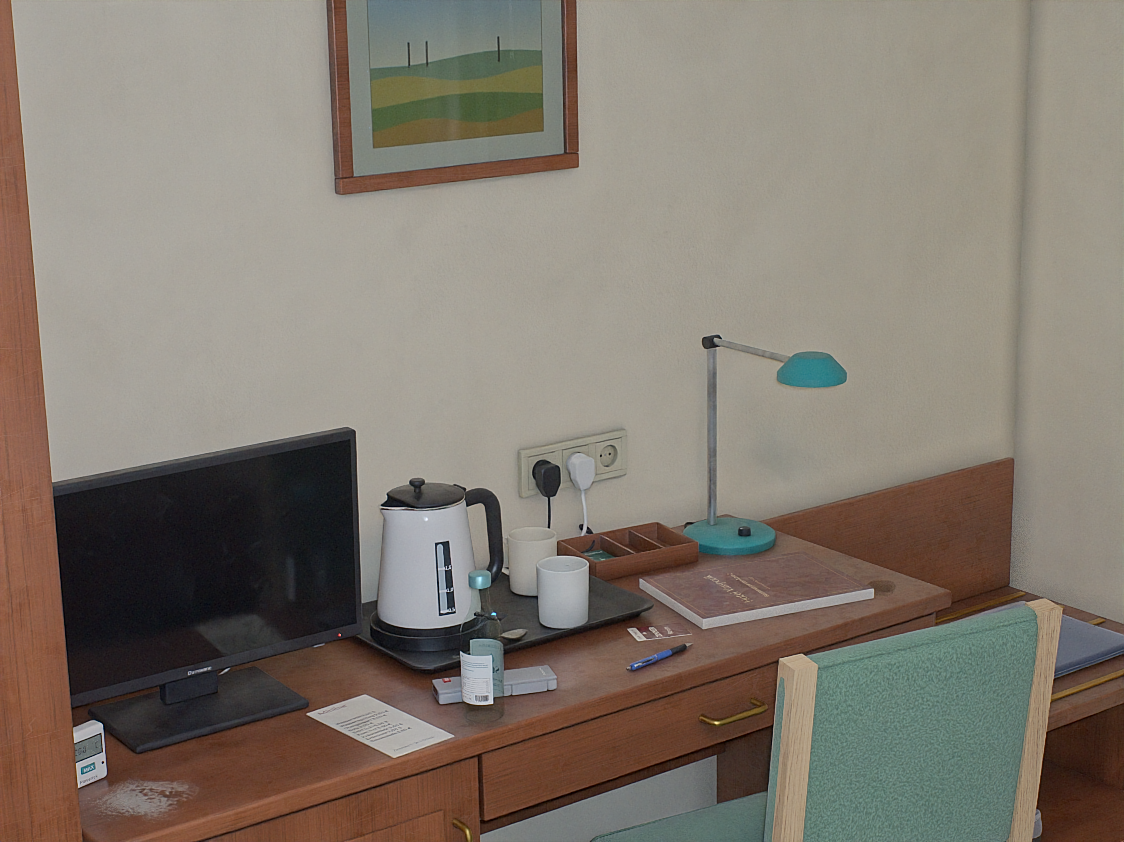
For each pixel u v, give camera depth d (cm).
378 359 316.7
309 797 255.6
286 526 279.8
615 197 338.5
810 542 376.4
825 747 252.7
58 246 281.7
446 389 325.6
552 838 357.8
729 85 348.6
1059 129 389.3
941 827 267.9
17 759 224.7
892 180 376.6
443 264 320.6
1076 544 402.9
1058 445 402.5
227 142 294.1
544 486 336.1
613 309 342.9
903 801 263.2
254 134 296.4
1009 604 398.3
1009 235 398.9
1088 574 401.7
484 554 336.6
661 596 319.0
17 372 216.3
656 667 292.3
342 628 289.1
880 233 377.4
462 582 300.5
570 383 340.4
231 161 295.0
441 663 294.3
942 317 392.0
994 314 400.8
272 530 278.6
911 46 372.9
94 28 278.7
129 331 290.6
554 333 336.4
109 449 292.3
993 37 385.4
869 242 376.2
